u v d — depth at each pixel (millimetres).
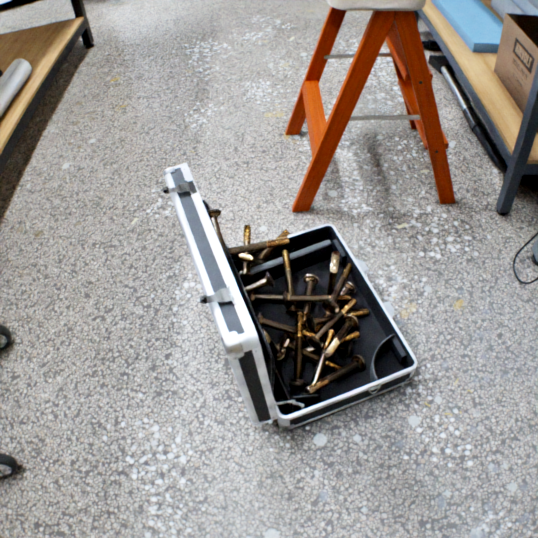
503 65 1451
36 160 1723
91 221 1492
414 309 1223
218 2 2527
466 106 1702
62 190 1598
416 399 1076
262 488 978
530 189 1469
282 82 1916
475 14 1757
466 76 1537
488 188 1479
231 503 961
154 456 1031
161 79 2005
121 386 1140
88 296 1312
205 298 773
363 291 1234
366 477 978
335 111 1191
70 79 2099
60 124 1860
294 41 2147
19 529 928
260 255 1282
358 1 954
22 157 1746
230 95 1878
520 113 1376
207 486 986
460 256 1318
